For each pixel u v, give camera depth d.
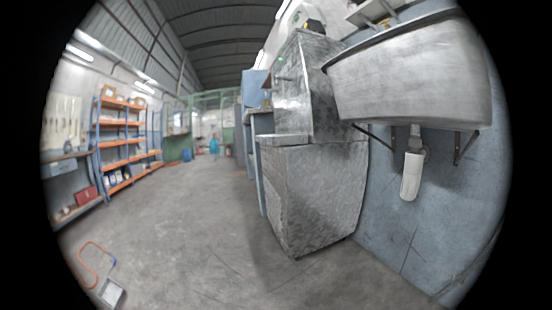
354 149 0.518
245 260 0.580
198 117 9.245
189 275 0.347
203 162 3.683
